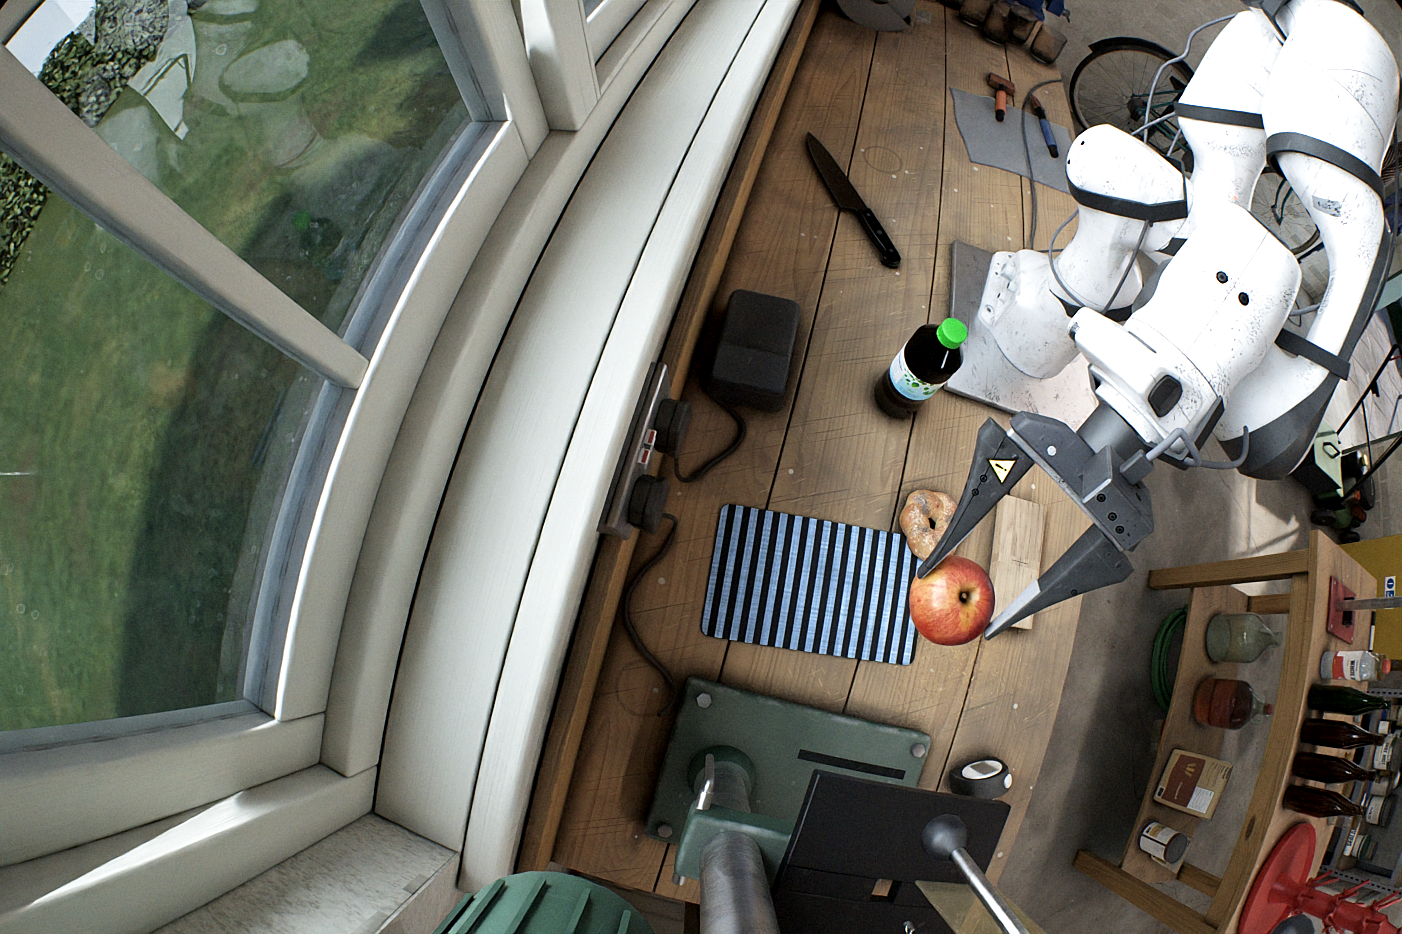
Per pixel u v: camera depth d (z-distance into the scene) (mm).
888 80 783
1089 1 1145
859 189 740
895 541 670
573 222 402
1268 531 1580
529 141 343
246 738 226
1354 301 143
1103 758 1482
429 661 360
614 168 410
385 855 299
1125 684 1514
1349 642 724
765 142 712
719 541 670
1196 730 1293
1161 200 327
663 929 967
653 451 507
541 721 372
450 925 173
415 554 353
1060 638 655
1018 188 750
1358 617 743
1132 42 1051
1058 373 683
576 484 375
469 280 348
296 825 244
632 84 414
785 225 730
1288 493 1603
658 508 467
